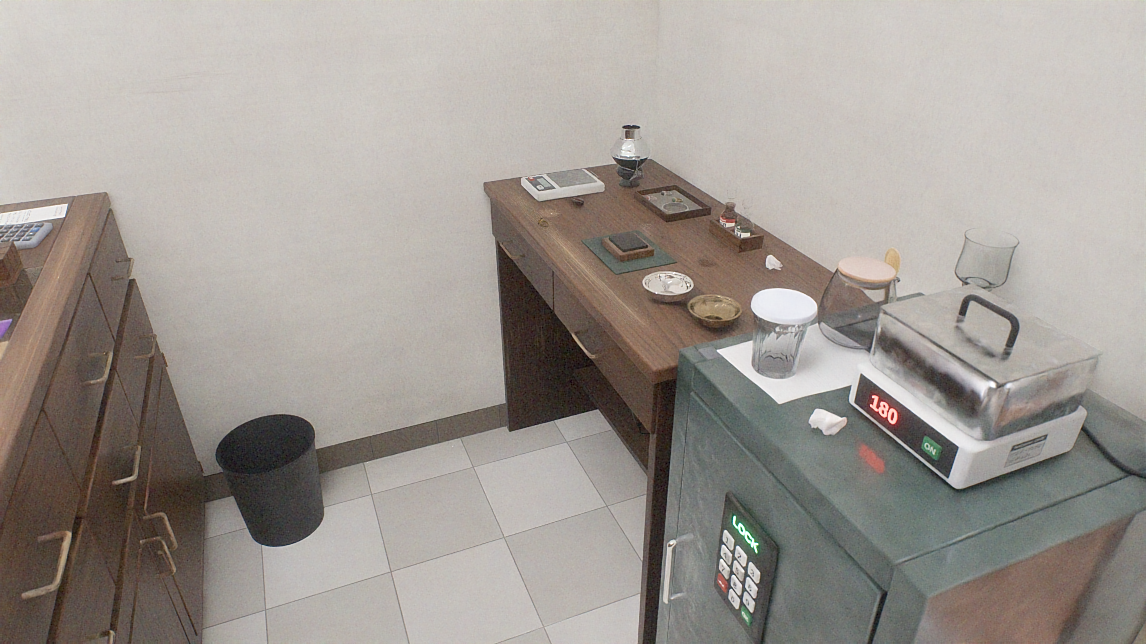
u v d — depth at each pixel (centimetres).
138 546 130.2
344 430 215.9
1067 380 82.6
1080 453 91.9
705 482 113.0
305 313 194.3
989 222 113.6
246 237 179.5
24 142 153.4
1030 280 109.2
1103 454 91.7
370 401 214.6
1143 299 95.0
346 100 173.4
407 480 216.5
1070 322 104.7
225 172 170.8
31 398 97.2
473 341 218.3
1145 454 91.7
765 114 159.4
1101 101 94.9
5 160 153.6
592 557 191.2
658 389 123.2
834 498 85.5
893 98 126.2
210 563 190.5
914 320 89.8
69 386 112.5
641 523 201.2
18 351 106.7
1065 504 84.4
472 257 205.2
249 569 188.7
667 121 199.2
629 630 172.4
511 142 193.7
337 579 185.7
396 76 175.1
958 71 113.4
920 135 122.5
